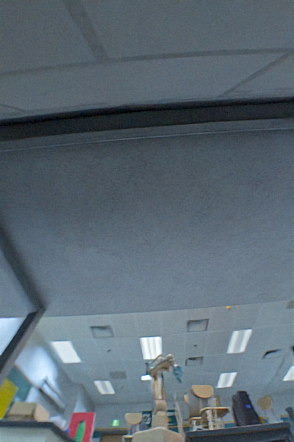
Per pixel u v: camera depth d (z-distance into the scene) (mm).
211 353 4682
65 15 97
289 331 4328
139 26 113
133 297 672
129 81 216
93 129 411
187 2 94
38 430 1000
